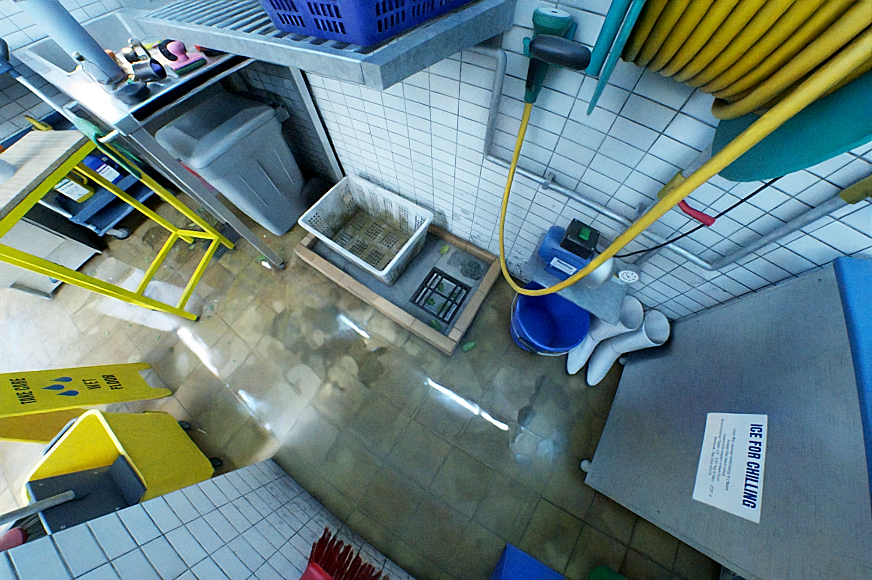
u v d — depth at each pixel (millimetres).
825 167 331
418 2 283
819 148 148
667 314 838
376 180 1221
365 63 252
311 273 1250
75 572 286
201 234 1196
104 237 1358
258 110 867
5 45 693
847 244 380
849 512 235
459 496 854
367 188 1177
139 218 1425
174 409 947
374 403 998
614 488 635
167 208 1458
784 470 320
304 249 1200
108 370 853
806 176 355
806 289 416
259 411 965
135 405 944
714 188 465
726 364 520
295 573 523
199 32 342
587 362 1060
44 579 259
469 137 740
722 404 480
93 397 722
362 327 1136
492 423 970
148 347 1061
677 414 582
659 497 497
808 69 137
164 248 1159
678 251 593
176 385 992
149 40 746
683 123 416
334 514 817
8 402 544
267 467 829
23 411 552
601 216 701
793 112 152
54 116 1013
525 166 718
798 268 466
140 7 965
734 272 571
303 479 864
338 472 881
